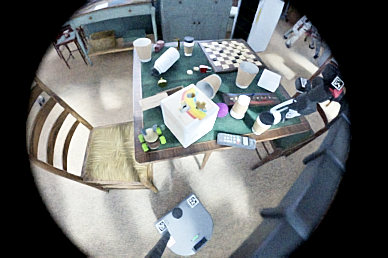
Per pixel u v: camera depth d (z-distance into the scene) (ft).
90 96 5.420
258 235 0.455
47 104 1.978
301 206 0.445
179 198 3.687
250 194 3.788
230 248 3.105
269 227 0.446
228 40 3.342
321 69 2.778
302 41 9.151
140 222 3.341
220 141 1.870
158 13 6.491
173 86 2.478
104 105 5.200
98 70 6.280
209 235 2.844
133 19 6.443
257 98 2.334
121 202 3.556
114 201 3.556
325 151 0.555
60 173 1.980
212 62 2.805
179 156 1.825
